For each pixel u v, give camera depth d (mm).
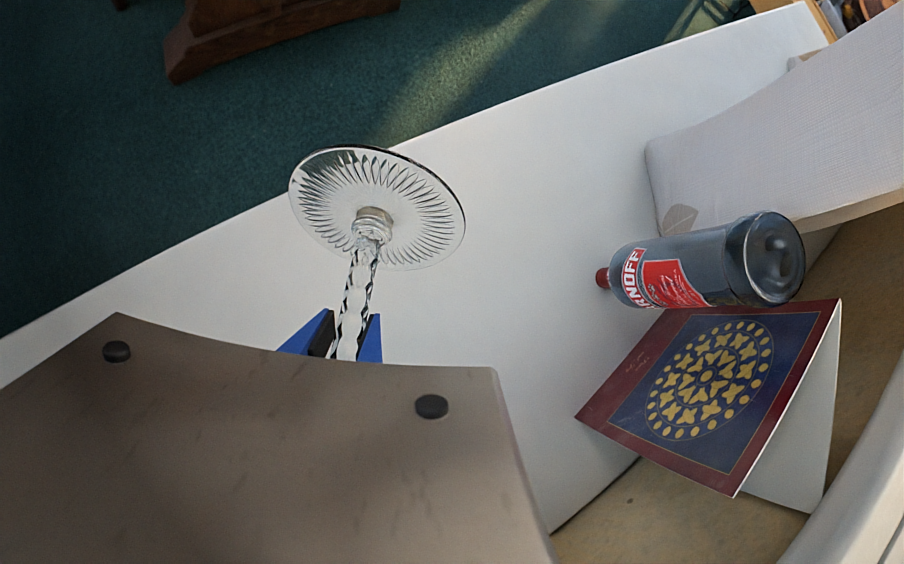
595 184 304
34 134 258
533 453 209
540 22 1150
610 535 180
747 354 197
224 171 578
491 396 68
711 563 138
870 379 216
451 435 54
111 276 343
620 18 1326
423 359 198
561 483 209
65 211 293
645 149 334
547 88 308
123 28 458
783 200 197
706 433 161
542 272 259
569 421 230
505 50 1059
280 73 705
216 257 146
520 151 279
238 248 156
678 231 270
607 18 1296
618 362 264
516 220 261
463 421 58
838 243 429
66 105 331
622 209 309
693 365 216
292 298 167
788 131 207
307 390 51
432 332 207
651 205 325
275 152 659
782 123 212
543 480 204
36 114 267
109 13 432
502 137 275
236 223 159
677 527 171
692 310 273
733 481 128
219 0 502
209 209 537
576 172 298
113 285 96
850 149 174
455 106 935
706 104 397
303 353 88
